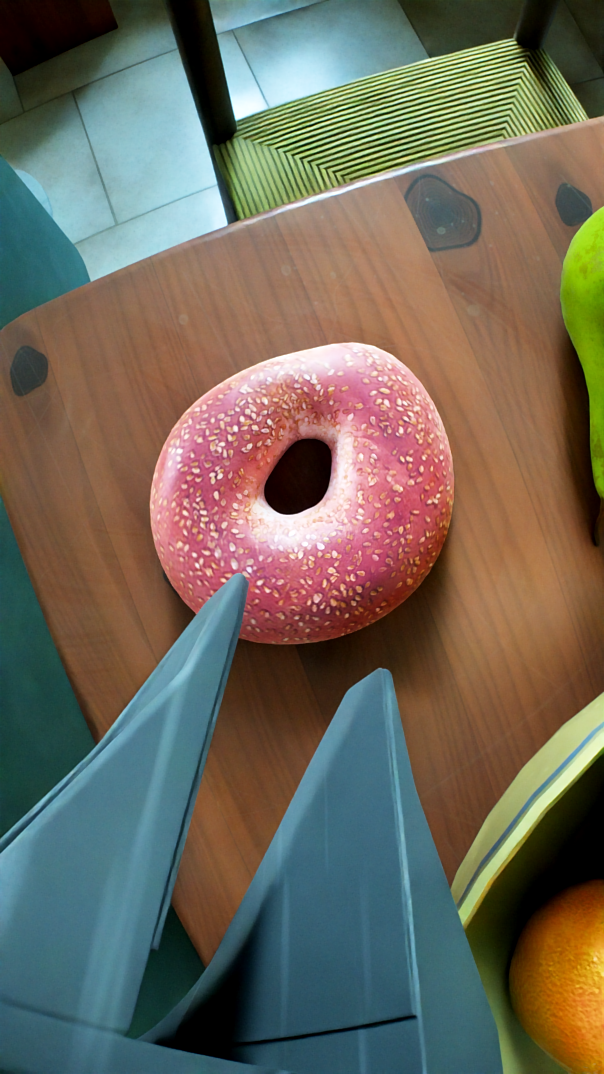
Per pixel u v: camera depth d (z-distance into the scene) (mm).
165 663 112
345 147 479
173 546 165
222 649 97
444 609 189
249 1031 95
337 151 480
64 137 934
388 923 87
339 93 483
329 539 163
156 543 171
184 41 370
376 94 481
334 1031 83
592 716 135
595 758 114
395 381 168
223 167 489
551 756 136
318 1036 84
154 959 280
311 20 926
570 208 187
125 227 935
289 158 480
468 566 189
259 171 482
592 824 184
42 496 190
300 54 927
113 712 191
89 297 189
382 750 113
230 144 485
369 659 190
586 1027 133
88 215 936
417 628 189
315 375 168
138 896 61
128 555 190
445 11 923
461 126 478
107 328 189
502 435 188
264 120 484
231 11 927
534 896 178
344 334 188
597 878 173
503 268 187
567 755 123
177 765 77
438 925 88
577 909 157
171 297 189
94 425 189
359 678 190
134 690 191
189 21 352
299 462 189
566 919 156
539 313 187
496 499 188
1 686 258
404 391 168
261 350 188
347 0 924
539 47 478
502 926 172
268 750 190
